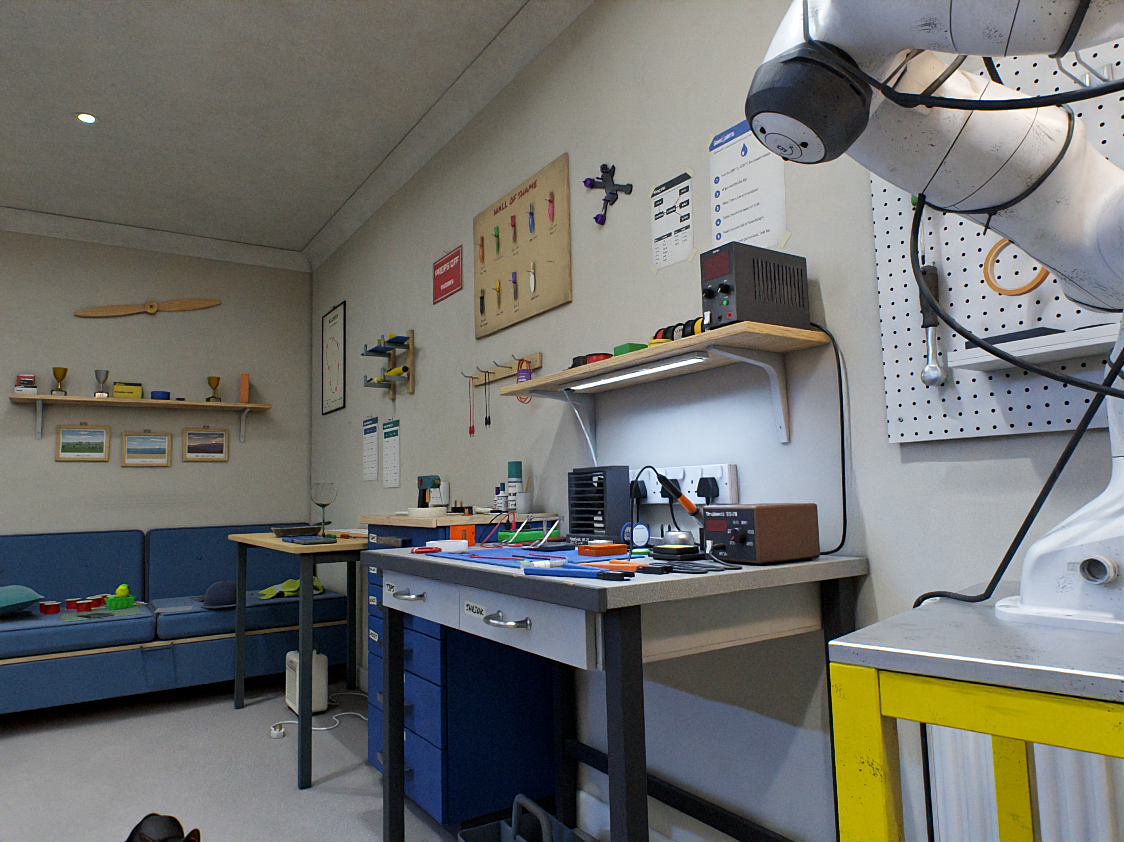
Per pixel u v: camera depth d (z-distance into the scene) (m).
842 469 1.365
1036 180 0.627
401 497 3.234
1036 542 0.670
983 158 0.636
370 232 3.702
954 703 0.525
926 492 1.249
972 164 0.642
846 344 1.389
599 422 2.033
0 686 2.922
